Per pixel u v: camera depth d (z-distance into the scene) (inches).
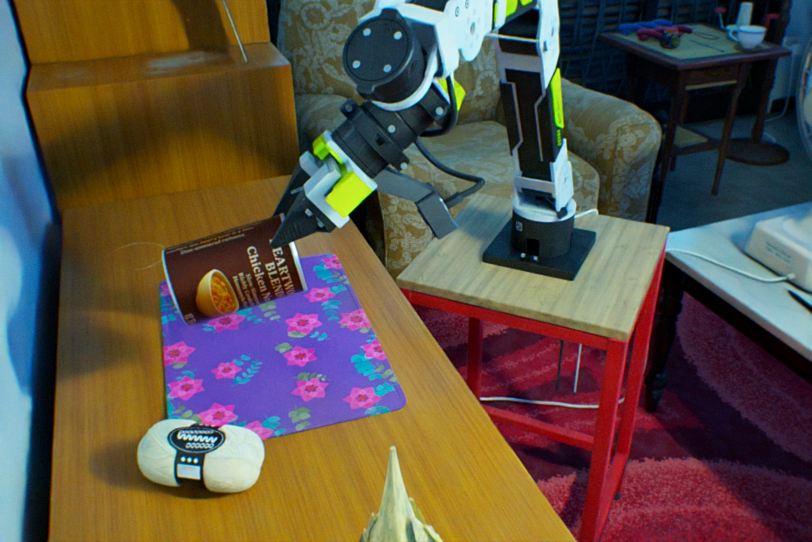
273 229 26.87
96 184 51.52
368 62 23.77
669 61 94.63
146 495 27.23
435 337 81.10
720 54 96.95
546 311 41.09
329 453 28.93
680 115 114.55
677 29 98.56
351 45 24.14
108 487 27.59
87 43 53.47
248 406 31.22
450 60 24.81
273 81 52.44
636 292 42.62
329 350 34.48
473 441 29.38
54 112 48.44
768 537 57.84
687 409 70.57
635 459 65.13
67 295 39.07
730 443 66.63
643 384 73.80
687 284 61.06
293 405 31.23
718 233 63.03
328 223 25.01
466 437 29.58
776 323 51.63
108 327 36.49
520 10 30.60
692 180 116.11
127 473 28.18
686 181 115.82
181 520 26.22
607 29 124.27
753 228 58.62
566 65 124.15
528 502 26.69
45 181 51.61
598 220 50.42
